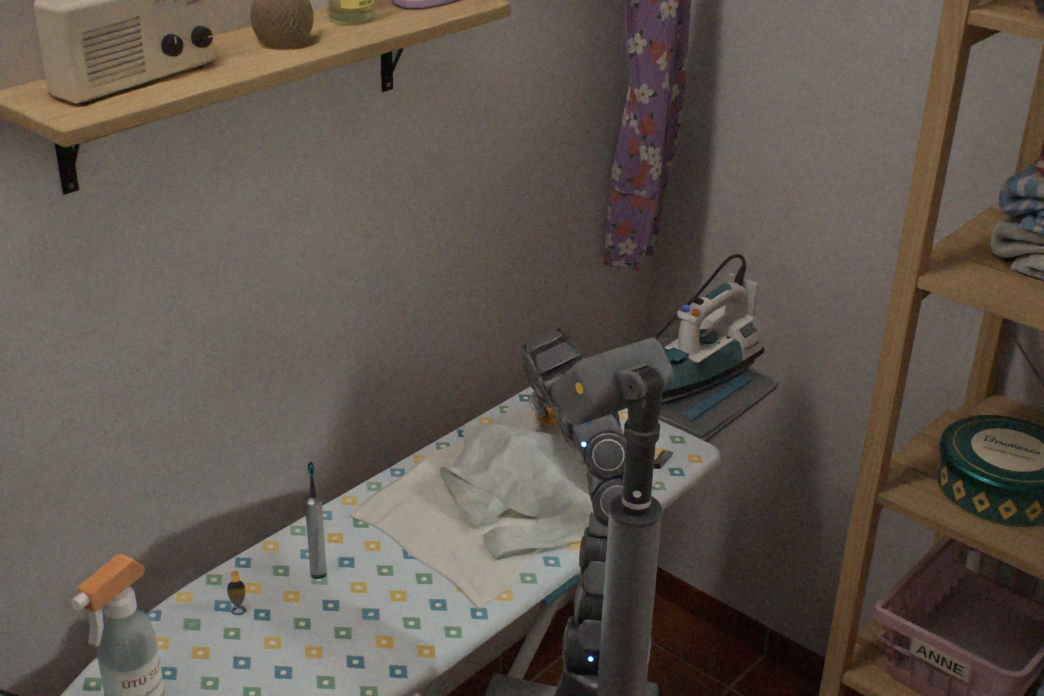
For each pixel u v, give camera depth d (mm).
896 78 2251
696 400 2225
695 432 2142
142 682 1528
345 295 2093
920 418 2467
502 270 2378
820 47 2327
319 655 1668
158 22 1533
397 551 1849
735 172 2549
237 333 1947
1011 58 2104
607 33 2367
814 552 2765
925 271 1882
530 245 2415
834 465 2646
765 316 2627
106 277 1738
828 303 2513
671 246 2726
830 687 2269
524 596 1775
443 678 2121
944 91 1736
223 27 1739
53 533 1820
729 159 2547
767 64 2413
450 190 2194
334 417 2174
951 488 2028
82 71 1470
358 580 1794
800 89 2385
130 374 1824
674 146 2509
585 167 2459
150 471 1914
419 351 2281
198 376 1919
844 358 2534
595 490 1527
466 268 2298
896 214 2345
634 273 2717
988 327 2249
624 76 2451
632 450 1259
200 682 1623
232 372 1967
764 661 2948
